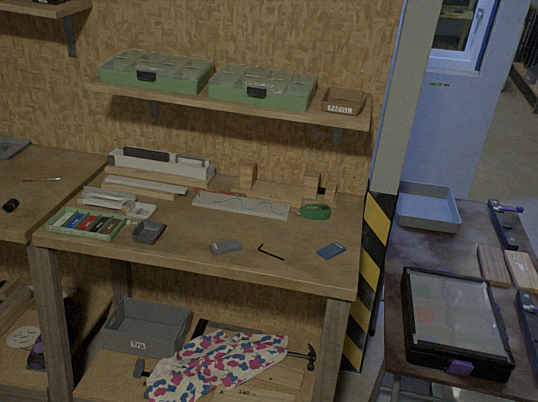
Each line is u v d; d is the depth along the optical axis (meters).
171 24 1.827
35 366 2.081
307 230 1.756
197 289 2.374
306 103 1.592
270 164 2.009
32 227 1.660
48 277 1.733
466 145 3.706
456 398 2.338
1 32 1.959
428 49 1.686
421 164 3.828
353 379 2.373
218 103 1.611
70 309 2.242
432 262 2.114
